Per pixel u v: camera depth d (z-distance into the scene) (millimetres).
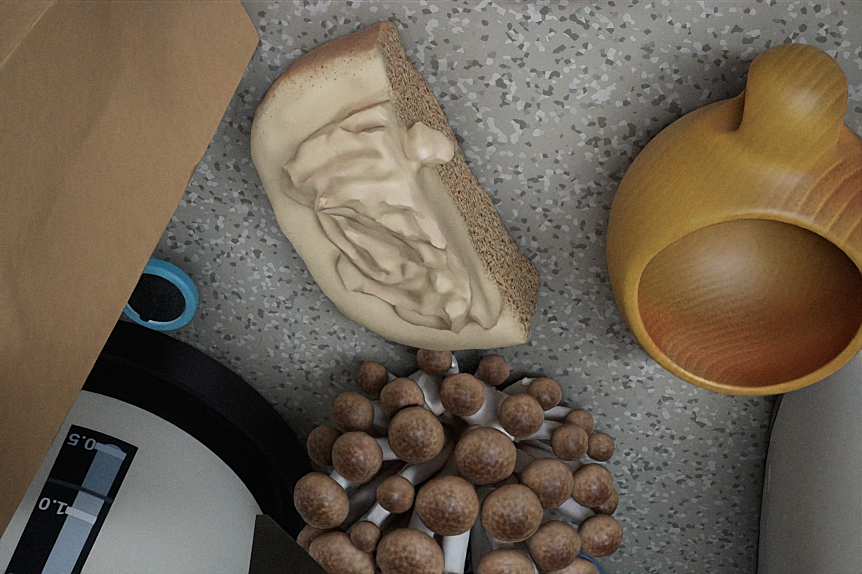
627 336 549
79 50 350
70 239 354
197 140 438
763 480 574
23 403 329
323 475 521
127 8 387
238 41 479
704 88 475
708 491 593
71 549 529
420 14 478
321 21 487
